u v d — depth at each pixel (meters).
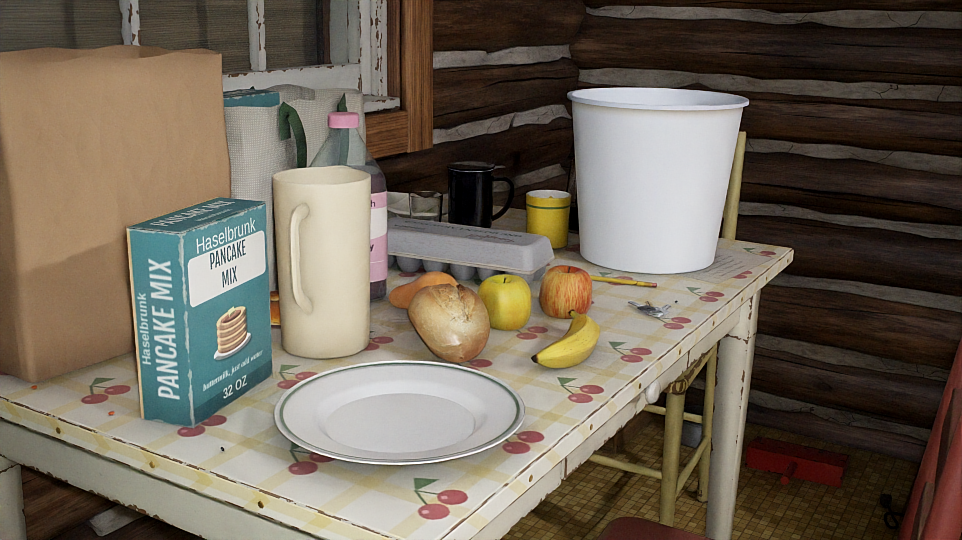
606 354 1.252
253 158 1.385
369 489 0.903
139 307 1.003
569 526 2.279
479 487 0.910
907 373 2.615
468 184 1.780
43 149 1.085
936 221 2.491
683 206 1.574
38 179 1.087
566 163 2.974
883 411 2.650
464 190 1.785
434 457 0.915
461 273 1.547
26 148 1.068
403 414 1.051
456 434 1.006
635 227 1.590
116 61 1.145
